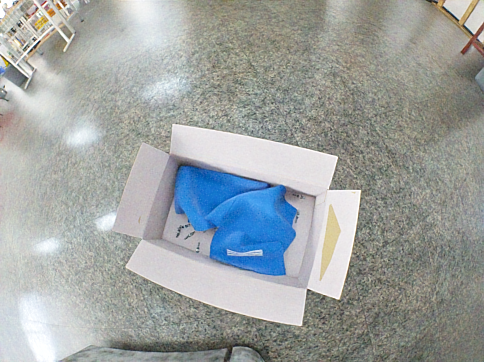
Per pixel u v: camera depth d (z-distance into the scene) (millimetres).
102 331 440
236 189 518
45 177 650
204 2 924
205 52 733
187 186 498
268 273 443
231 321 442
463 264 373
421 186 487
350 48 686
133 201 411
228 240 480
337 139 562
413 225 457
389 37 716
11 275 514
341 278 312
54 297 479
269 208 461
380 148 540
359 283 436
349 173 528
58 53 1122
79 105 751
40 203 613
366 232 475
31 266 525
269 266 465
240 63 689
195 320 449
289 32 737
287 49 698
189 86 677
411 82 612
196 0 951
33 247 553
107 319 455
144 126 644
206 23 819
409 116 564
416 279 405
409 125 553
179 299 470
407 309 380
